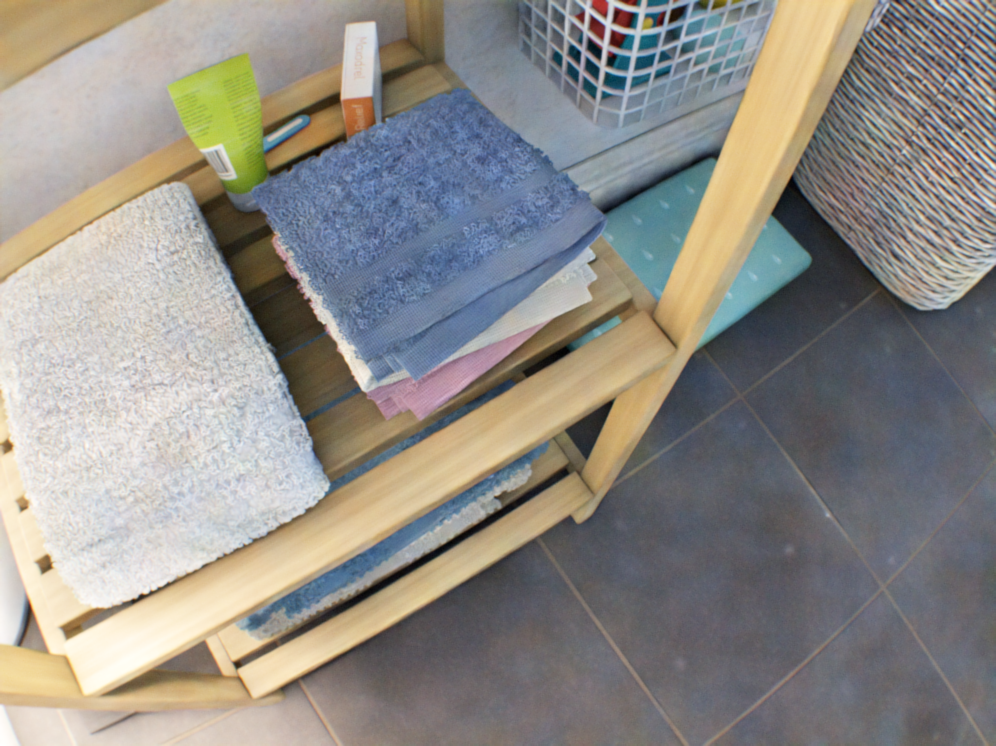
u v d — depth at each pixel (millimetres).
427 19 502
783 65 236
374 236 362
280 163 471
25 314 345
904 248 933
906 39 734
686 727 727
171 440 326
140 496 318
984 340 984
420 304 347
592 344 416
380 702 730
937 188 817
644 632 780
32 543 341
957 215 810
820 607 794
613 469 641
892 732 714
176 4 419
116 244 369
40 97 401
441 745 711
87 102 433
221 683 548
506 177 382
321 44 533
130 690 369
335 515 364
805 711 733
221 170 411
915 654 761
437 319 344
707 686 750
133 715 691
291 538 357
